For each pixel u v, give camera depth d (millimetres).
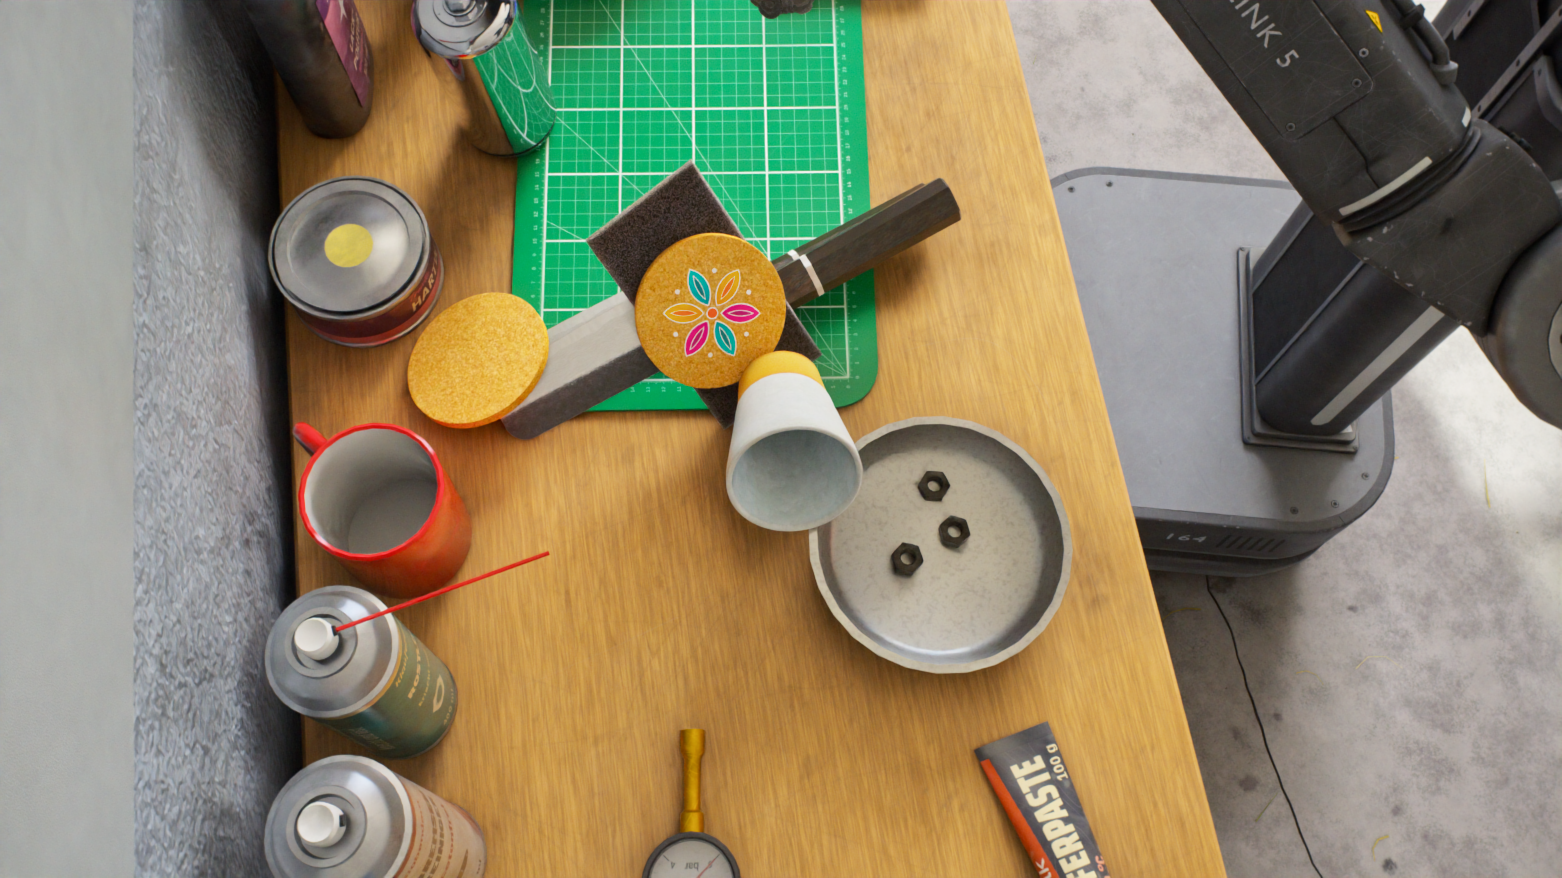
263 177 963
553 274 921
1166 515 1558
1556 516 1824
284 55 865
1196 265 1661
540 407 881
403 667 701
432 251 893
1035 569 850
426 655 759
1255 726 1729
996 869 801
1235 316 1640
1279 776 1709
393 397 894
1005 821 810
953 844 805
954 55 985
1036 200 947
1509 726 1733
